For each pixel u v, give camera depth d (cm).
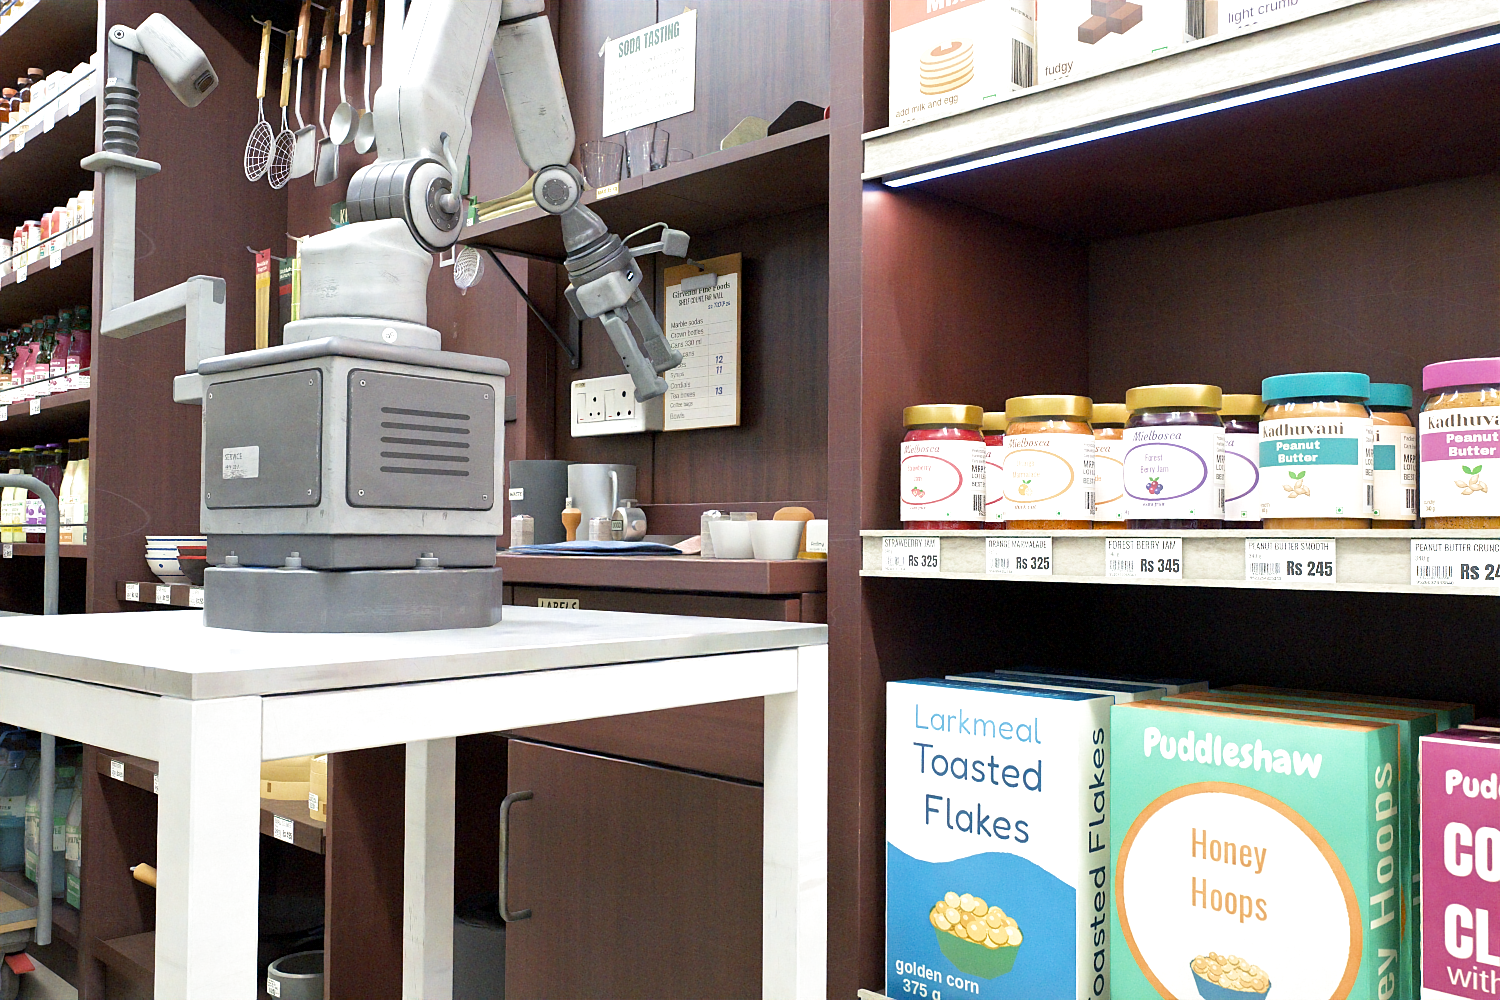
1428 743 83.3
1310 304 125.5
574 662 87.6
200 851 67.9
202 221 266.5
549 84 127.4
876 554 113.5
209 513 105.1
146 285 258.5
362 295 102.1
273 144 261.7
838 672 116.3
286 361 97.9
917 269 121.1
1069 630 138.8
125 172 136.8
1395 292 120.0
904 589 119.0
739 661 100.6
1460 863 81.7
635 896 131.1
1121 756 97.9
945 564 108.3
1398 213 120.0
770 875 107.4
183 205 263.8
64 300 314.2
